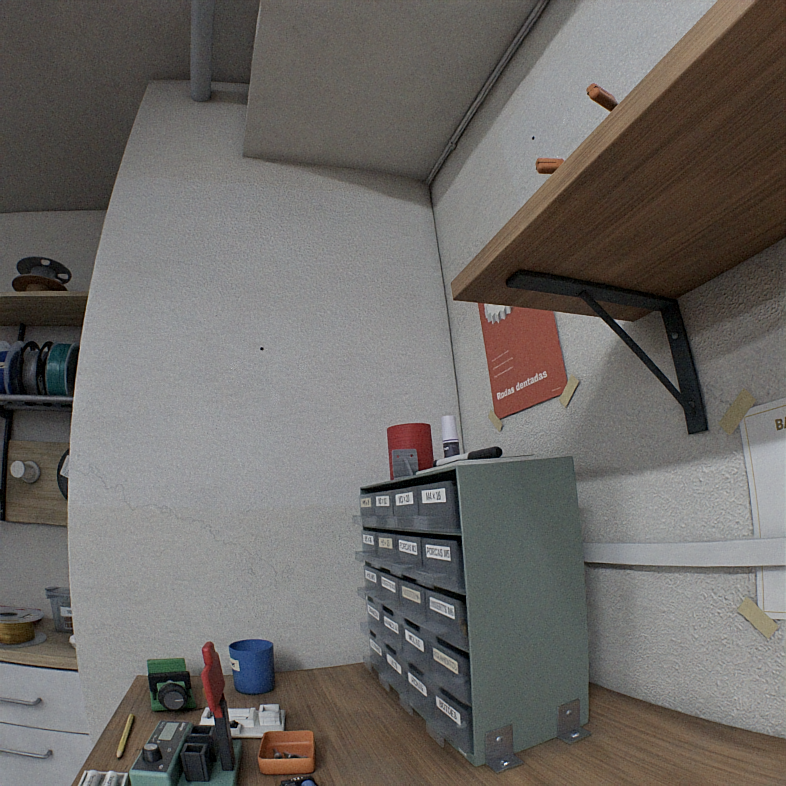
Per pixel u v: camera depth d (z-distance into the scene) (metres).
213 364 0.822
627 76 0.466
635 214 0.287
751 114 0.178
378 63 0.752
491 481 0.447
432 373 0.955
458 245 0.966
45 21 0.695
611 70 0.492
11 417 1.162
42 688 0.700
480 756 0.356
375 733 0.448
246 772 0.351
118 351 0.771
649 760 0.289
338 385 0.885
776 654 0.275
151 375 0.779
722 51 0.143
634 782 0.262
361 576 0.790
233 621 0.699
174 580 0.690
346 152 0.998
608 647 0.496
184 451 0.761
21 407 1.130
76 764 0.659
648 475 0.475
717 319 0.388
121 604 0.647
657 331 0.469
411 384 0.933
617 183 0.255
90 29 0.766
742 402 0.355
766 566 0.307
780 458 0.310
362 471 0.850
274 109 0.845
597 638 0.519
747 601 0.319
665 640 0.411
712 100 0.175
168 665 0.589
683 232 0.307
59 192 1.316
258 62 0.720
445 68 0.768
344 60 0.739
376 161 1.037
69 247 1.385
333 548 0.791
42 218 1.376
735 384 0.367
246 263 0.900
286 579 0.750
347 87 0.807
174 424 0.769
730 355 0.373
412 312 0.983
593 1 0.492
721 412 0.382
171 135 0.935
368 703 0.541
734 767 0.226
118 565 0.666
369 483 0.847
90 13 0.723
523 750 0.369
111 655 0.612
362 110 0.872
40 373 1.080
